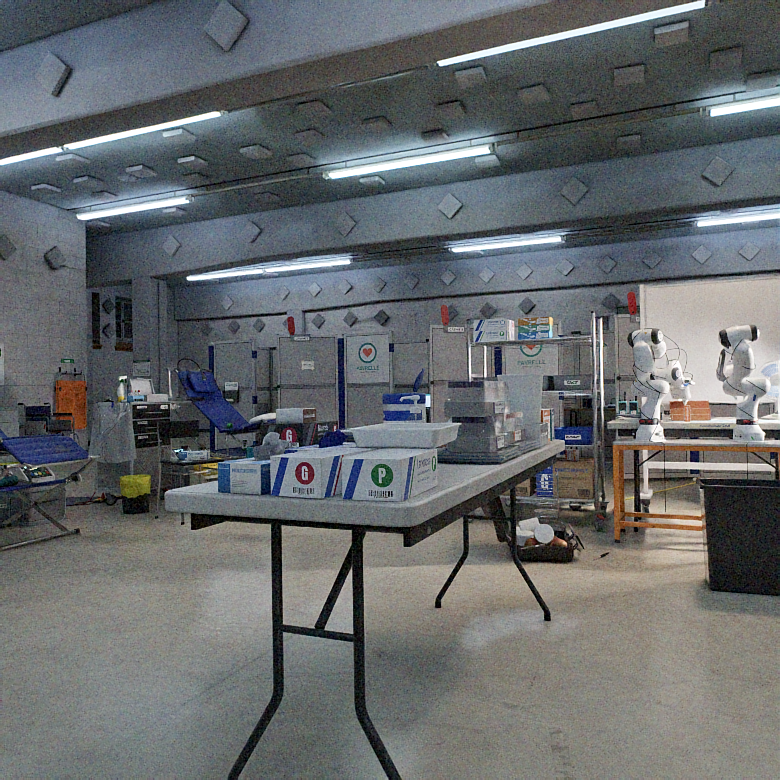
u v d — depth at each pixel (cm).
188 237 1218.1
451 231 1017.4
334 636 148.4
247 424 744.0
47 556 406.9
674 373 443.7
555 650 244.6
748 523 307.3
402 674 225.8
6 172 937.1
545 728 187.8
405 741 182.0
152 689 217.4
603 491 494.9
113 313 1720.6
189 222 1217.2
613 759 171.3
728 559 310.6
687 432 434.6
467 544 290.7
